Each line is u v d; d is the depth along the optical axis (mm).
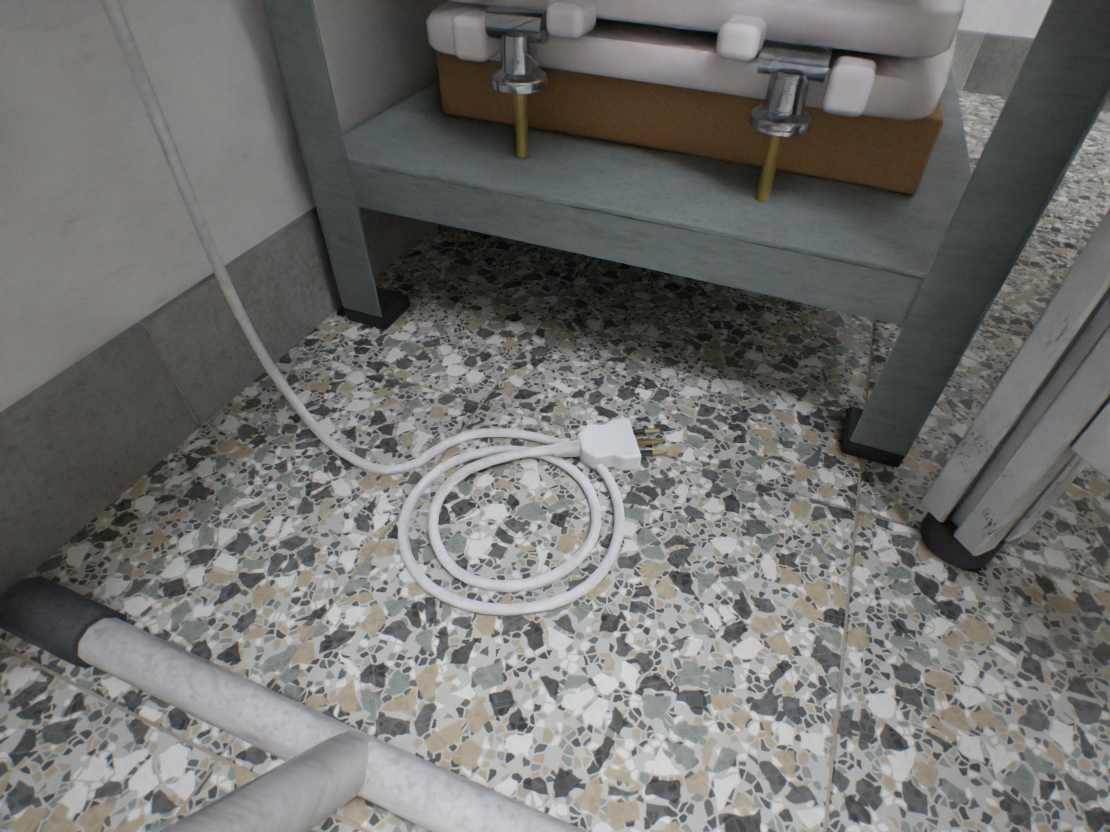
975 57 953
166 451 389
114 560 335
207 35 345
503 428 408
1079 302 247
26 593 289
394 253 559
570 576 337
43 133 284
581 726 282
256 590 325
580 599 328
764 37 330
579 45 363
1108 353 242
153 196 342
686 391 447
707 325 505
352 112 468
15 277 289
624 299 529
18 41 265
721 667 303
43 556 332
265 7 347
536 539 354
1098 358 246
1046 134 259
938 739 281
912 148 366
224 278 330
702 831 253
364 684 292
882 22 309
